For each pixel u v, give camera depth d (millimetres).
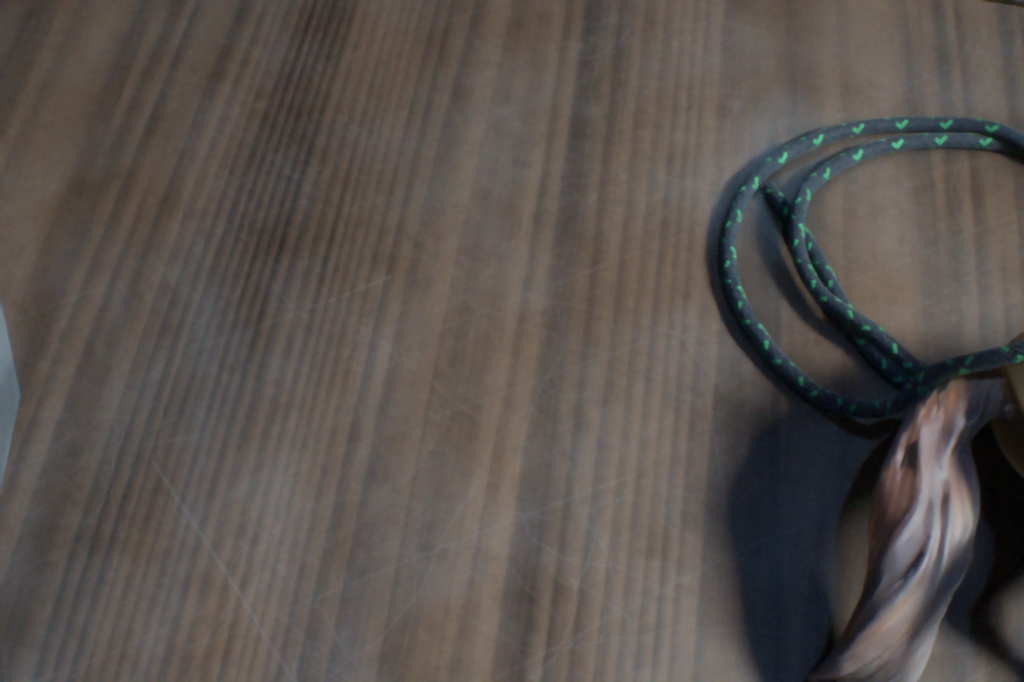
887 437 438
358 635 399
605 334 459
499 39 535
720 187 495
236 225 483
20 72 525
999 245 482
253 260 474
